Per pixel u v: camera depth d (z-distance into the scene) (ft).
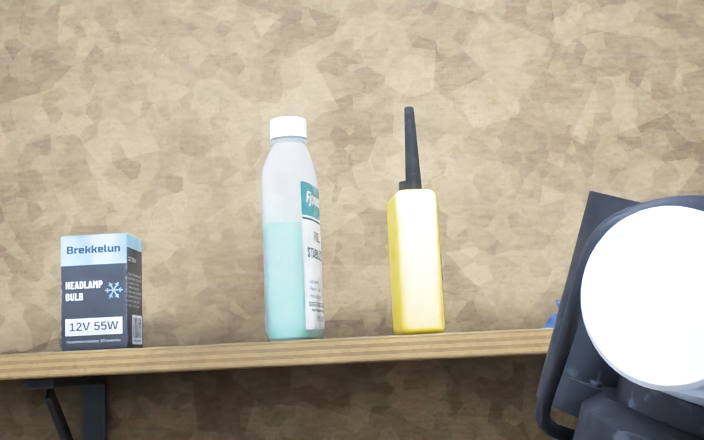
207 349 2.208
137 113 2.864
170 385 2.730
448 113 2.846
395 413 2.706
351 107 2.855
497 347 2.196
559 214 2.790
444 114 2.846
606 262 1.097
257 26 2.902
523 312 2.746
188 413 2.716
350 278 2.771
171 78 2.880
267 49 2.889
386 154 2.829
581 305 1.119
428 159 2.824
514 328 2.738
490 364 2.723
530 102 2.847
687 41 2.869
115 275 2.428
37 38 2.909
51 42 2.906
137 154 2.843
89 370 2.205
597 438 1.161
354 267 2.776
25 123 2.865
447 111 2.847
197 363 2.203
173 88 2.875
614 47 2.870
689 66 2.856
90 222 2.812
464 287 2.760
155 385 2.731
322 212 2.804
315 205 2.503
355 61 2.878
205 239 2.797
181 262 2.788
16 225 2.815
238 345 2.208
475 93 2.855
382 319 2.750
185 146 2.845
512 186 2.806
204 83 2.876
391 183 2.815
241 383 2.727
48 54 2.900
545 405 1.256
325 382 2.723
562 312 1.304
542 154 2.821
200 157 2.838
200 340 2.749
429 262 2.331
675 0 2.891
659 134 2.824
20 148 2.853
